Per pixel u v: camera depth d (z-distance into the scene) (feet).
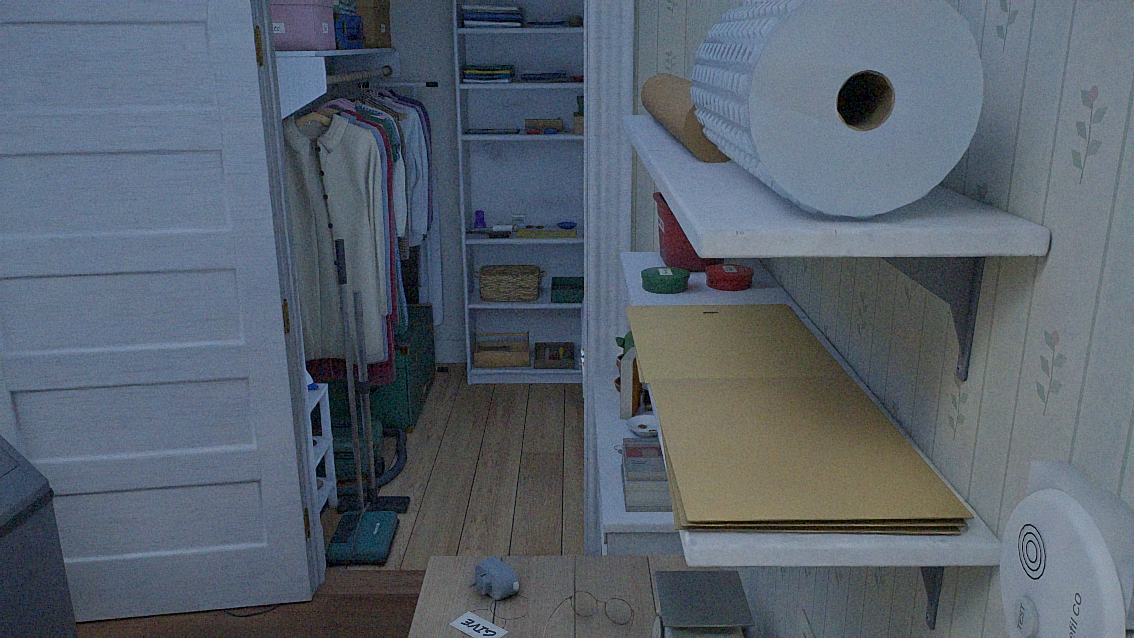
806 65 1.975
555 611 5.589
